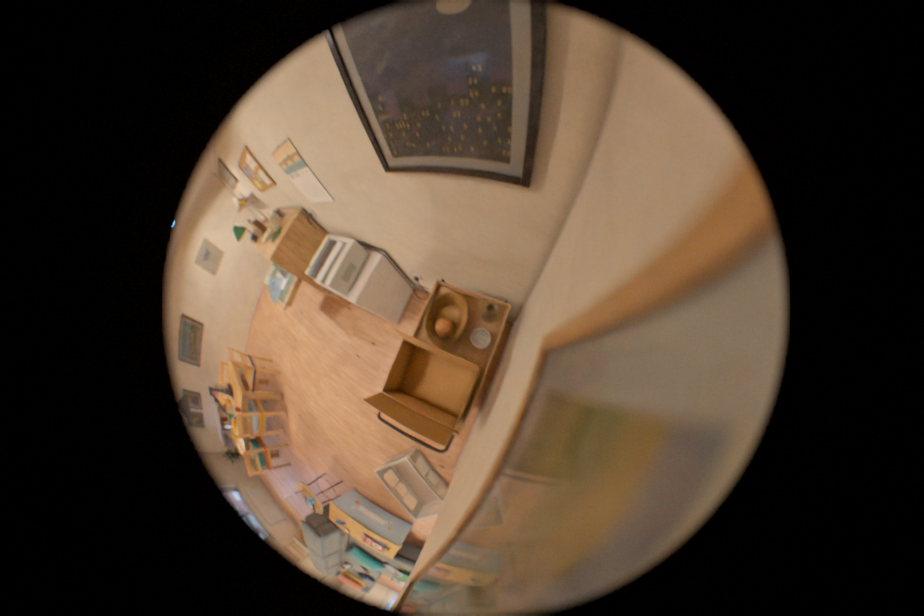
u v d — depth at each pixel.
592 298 0.170
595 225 0.207
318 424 1.397
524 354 0.489
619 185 0.137
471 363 0.595
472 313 0.926
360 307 1.771
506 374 0.741
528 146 0.287
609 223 0.160
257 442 0.820
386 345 1.628
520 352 0.583
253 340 1.822
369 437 1.361
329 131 0.312
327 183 0.603
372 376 1.547
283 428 1.350
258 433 0.857
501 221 0.579
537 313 0.519
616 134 0.132
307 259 1.120
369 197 0.661
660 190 0.068
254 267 1.835
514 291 1.052
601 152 0.201
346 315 1.759
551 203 0.431
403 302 1.667
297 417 1.415
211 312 0.891
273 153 0.334
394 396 0.698
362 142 0.374
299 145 0.345
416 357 0.875
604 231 0.172
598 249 0.183
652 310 0.056
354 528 0.636
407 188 0.560
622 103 0.090
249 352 1.759
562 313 0.266
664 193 0.064
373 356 1.604
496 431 0.407
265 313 1.947
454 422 0.695
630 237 0.112
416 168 0.436
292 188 0.671
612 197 0.156
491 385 1.391
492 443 0.380
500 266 0.858
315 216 0.998
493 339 0.880
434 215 0.669
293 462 1.180
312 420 1.410
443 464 1.266
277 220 0.828
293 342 1.725
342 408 1.457
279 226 0.835
